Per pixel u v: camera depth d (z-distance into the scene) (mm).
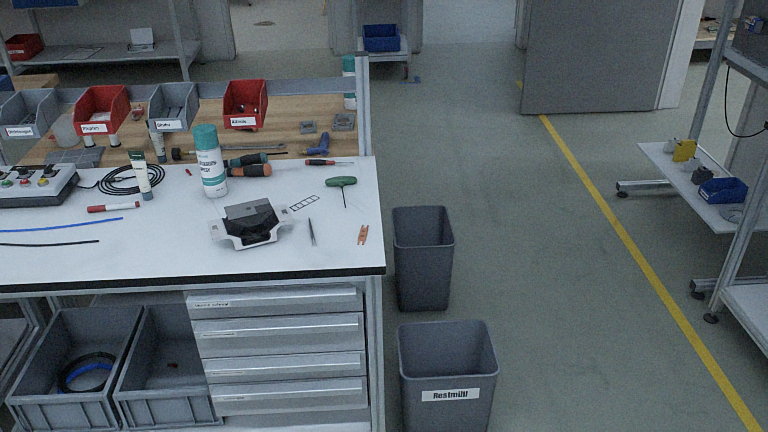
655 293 2638
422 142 3943
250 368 1564
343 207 1612
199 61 5432
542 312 2553
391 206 3290
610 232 3038
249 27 6332
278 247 1464
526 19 5380
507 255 2895
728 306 2333
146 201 1660
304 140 2075
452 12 6658
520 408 2136
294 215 1584
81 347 2114
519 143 3901
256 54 5562
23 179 1627
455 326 2017
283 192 1685
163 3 5135
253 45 5798
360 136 1824
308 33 6093
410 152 3826
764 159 2083
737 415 2085
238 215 1420
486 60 5281
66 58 4895
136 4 5127
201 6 5167
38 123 1588
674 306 2564
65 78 5147
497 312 2560
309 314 1517
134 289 1431
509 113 4307
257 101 1740
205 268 1400
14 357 2171
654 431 2040
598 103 4241
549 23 3915
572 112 4272
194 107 1679
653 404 2135
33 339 2258
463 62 5249
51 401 1733
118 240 1504
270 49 5679
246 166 1750
